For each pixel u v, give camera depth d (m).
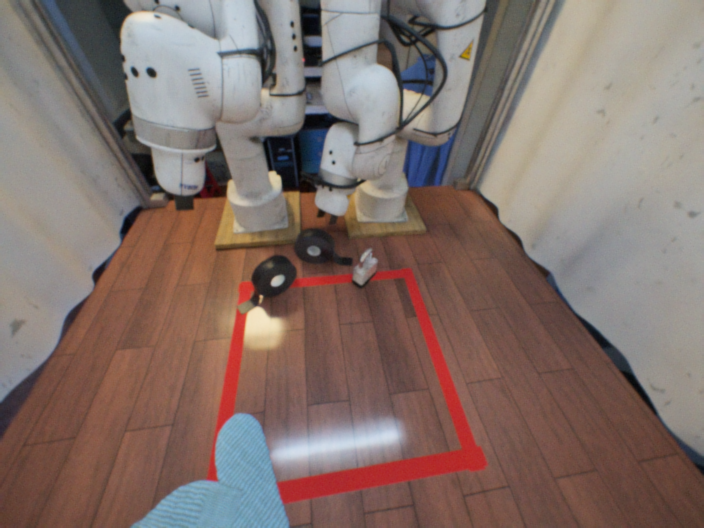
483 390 0.432
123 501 0.334
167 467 0.357
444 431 0.393
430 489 0.349
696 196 0.356
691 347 0.382
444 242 0.664
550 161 0.570
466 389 0.433
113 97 1.427
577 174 0.512
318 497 0.341
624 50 0.427
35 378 1.126
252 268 0.593
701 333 0.373
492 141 0.718
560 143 0.543
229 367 0.447
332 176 0.485
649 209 0.409
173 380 0.431
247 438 0.378
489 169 0.770
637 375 0.451
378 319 0.515
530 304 0.546
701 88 0.352
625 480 0.360
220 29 0.287
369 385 0.433
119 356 0.455
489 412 0.411
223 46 0.265
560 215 0.550
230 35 0.268
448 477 0.357
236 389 0.424
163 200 0.718
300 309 0.525
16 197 0.437
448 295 0.556
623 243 0.446
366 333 0.494
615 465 0.370
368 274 0.555
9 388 0.413
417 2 0.353
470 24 0.349
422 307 0.535
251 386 0.428
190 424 0.391
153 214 0.709
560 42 0.533
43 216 0.478
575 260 0.539
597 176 0.476
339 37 0.353
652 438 0.393
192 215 0.711
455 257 0.630
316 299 0.542
